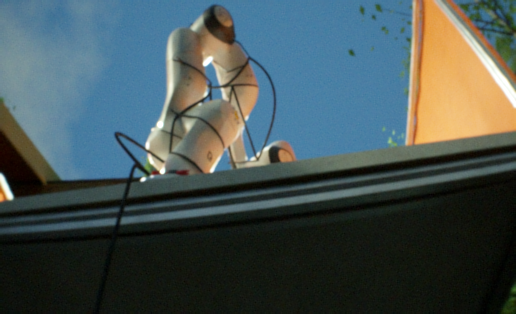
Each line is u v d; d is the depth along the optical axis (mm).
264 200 633
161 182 667
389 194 595
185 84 1053
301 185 629
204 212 620
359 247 720
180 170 844
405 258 742
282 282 771
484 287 815
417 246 724
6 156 2654
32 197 695
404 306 832
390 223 689
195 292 789
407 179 614
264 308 818
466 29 891
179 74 1059
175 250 721
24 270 774
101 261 744
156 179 674
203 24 1167
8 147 2577
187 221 622
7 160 2692
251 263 740
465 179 581
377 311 837
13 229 656
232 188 642
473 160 603
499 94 820
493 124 871
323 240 708
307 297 799
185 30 1129
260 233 697
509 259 708
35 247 665
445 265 760
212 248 717
